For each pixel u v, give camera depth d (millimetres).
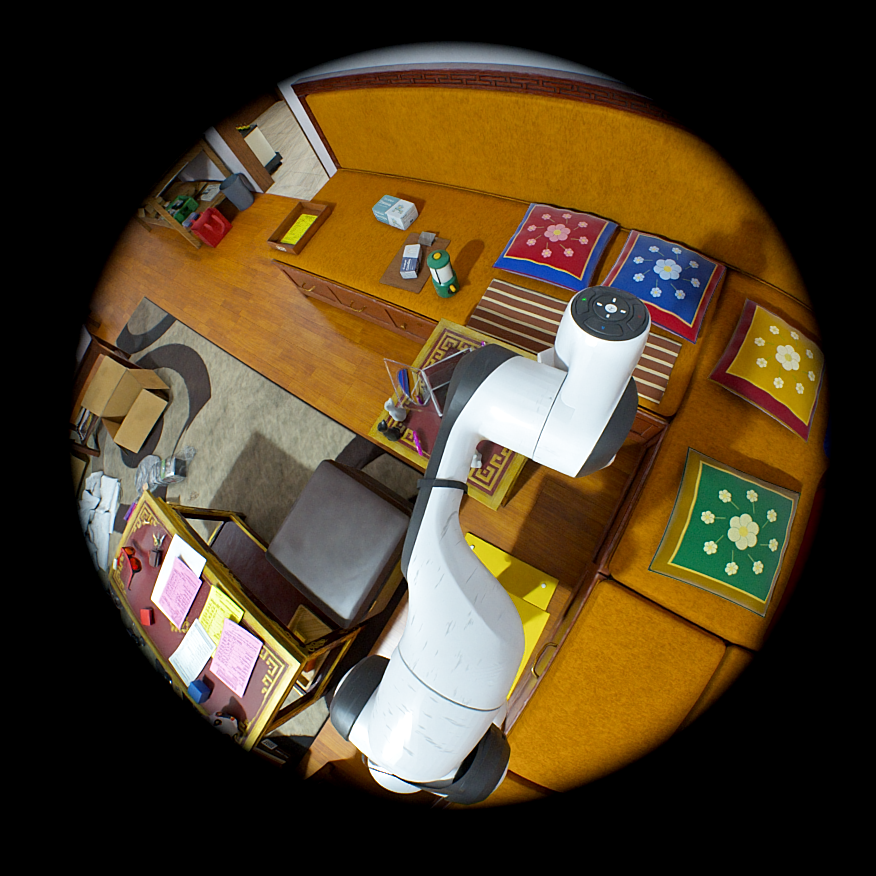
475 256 1451
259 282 2402
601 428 285
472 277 1420
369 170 1788
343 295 1817
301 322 2167
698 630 886
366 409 1856
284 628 1113
